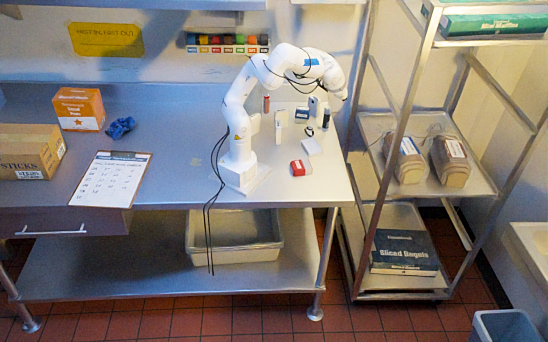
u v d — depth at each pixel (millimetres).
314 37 1981
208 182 1716
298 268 2192
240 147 1608
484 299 2391
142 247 2269
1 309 2285
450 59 2087
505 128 2282
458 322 2285
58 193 1655
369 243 1925
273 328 2224
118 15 1883
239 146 1605
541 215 2029
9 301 2042
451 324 2275
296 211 2481
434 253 2239
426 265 2188
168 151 1854
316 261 2226
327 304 2332
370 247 1944
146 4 1555
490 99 2247
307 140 1897
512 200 2233
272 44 1994
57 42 1952
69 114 1879
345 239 2663
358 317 2283
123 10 1869
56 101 1838
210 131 1967
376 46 2024
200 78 2092
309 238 2337
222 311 2287
